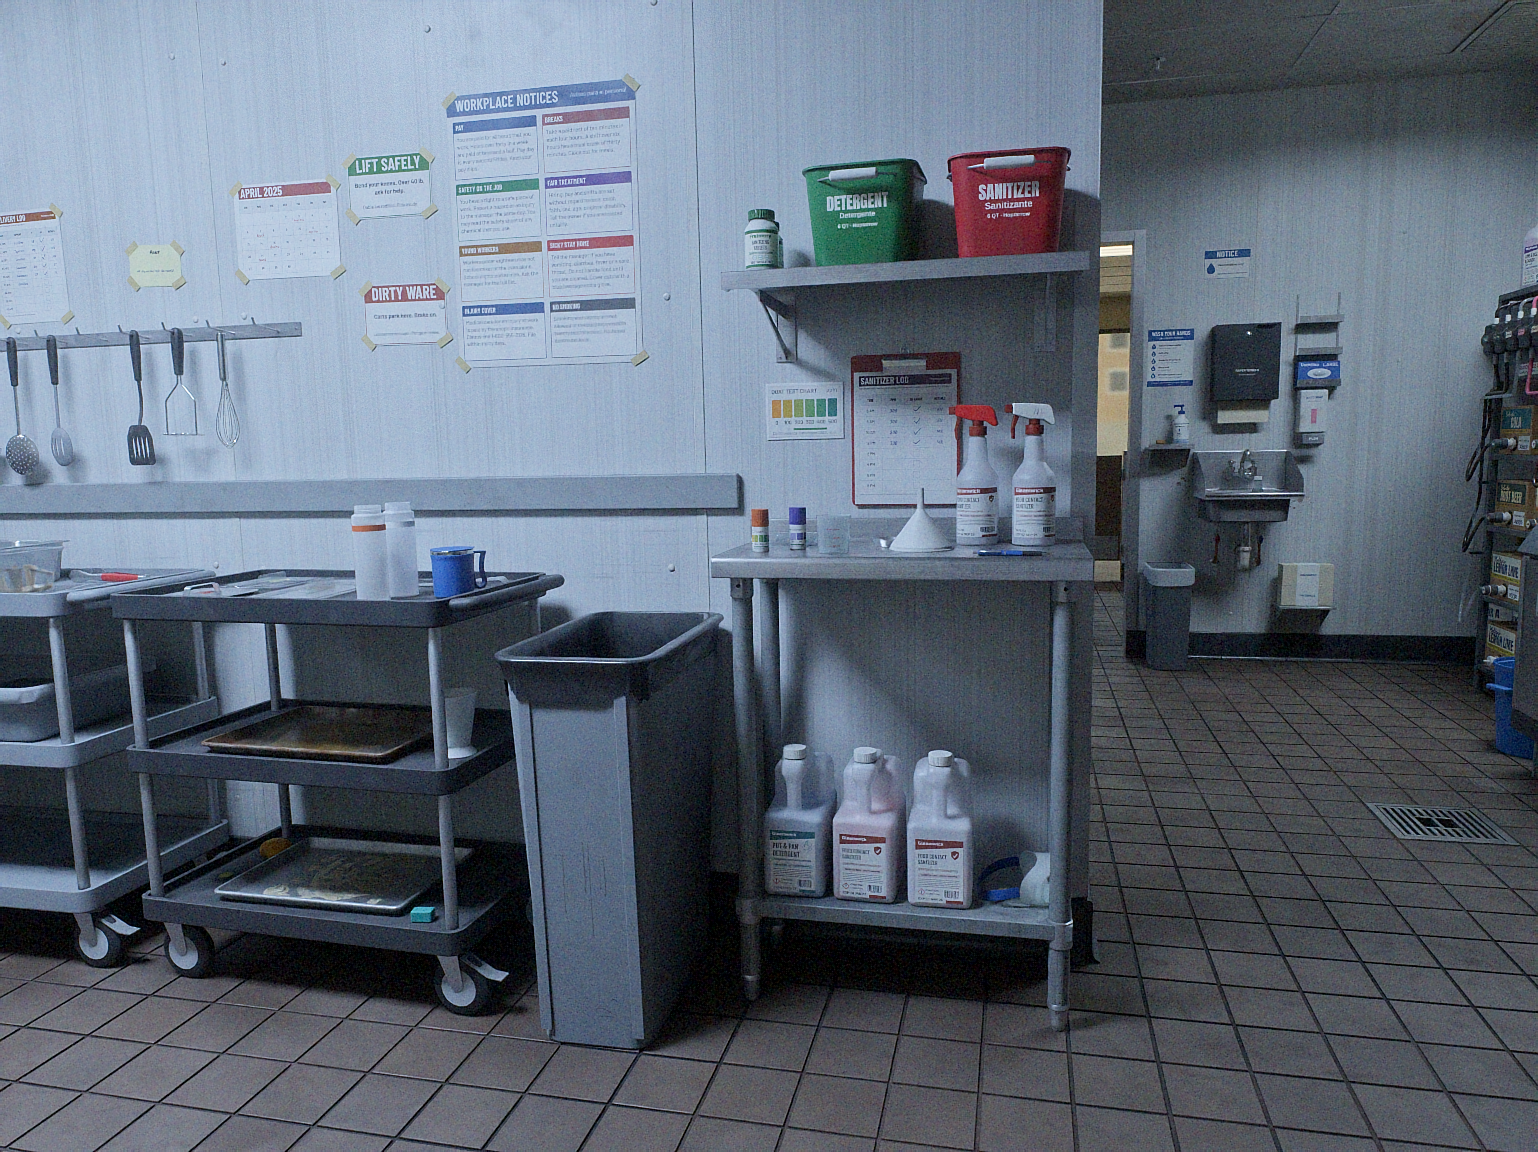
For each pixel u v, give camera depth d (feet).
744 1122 5.836
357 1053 6.562
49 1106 6.078
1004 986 7.210
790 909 6.908
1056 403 7.095
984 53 6.908
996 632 7.387
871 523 7.360
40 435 9.005
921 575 6.316
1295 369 16.790
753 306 7.472
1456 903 8.352
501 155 7.742
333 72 7.960
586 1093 6.107
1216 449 17.260
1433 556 16.741
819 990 7.212
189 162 8.337
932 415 7.263
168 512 8.751
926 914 6.710
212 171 8.301
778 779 7.194
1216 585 17.537
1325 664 17.077
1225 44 14.454
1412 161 16.088
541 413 7.941
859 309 7.308
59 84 8.512
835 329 7.363
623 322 7.699
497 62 7.661
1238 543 17.373
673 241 7.541
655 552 7.881
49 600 7.232
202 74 8.208
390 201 7.988
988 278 7.050
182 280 8.483
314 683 8.708
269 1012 7.064
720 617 7.498
